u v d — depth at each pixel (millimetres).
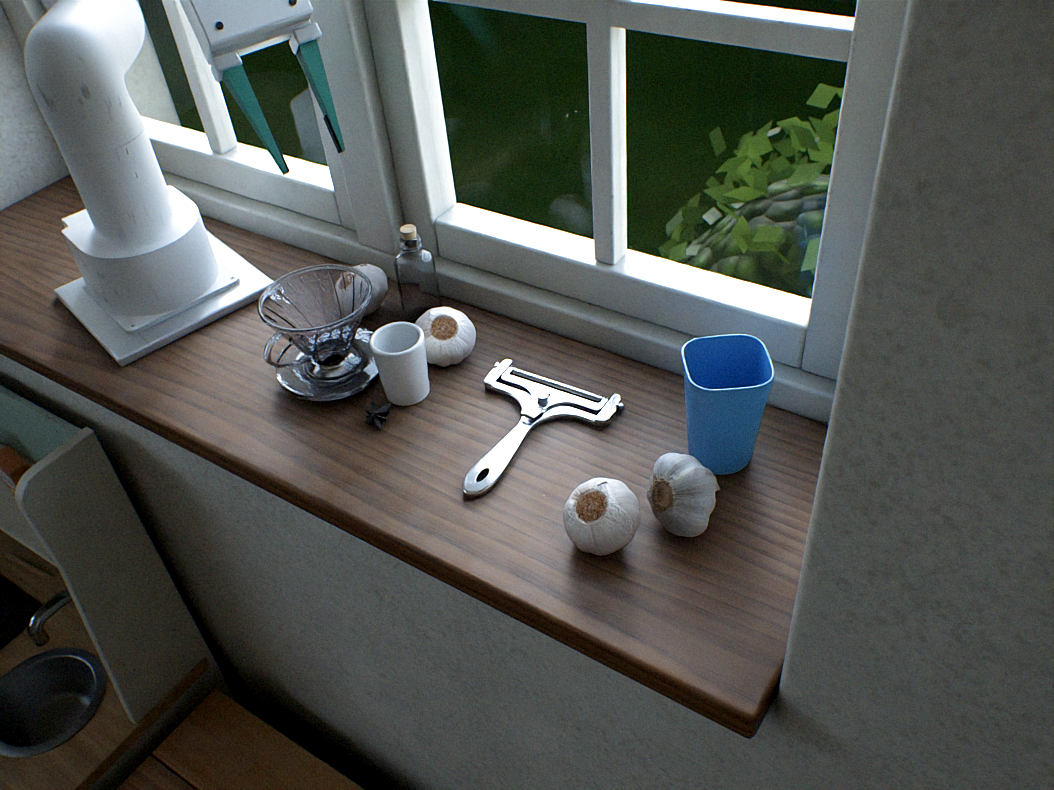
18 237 1140
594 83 745
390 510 751
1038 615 439
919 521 446
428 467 783
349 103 880
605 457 773
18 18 1117
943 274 364
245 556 1020
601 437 791
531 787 948
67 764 1160
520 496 749
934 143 336
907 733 549
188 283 960
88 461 1000
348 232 1026
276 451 814
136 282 933
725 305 796
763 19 639
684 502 675
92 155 865
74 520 1010
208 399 876
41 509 971
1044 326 354
